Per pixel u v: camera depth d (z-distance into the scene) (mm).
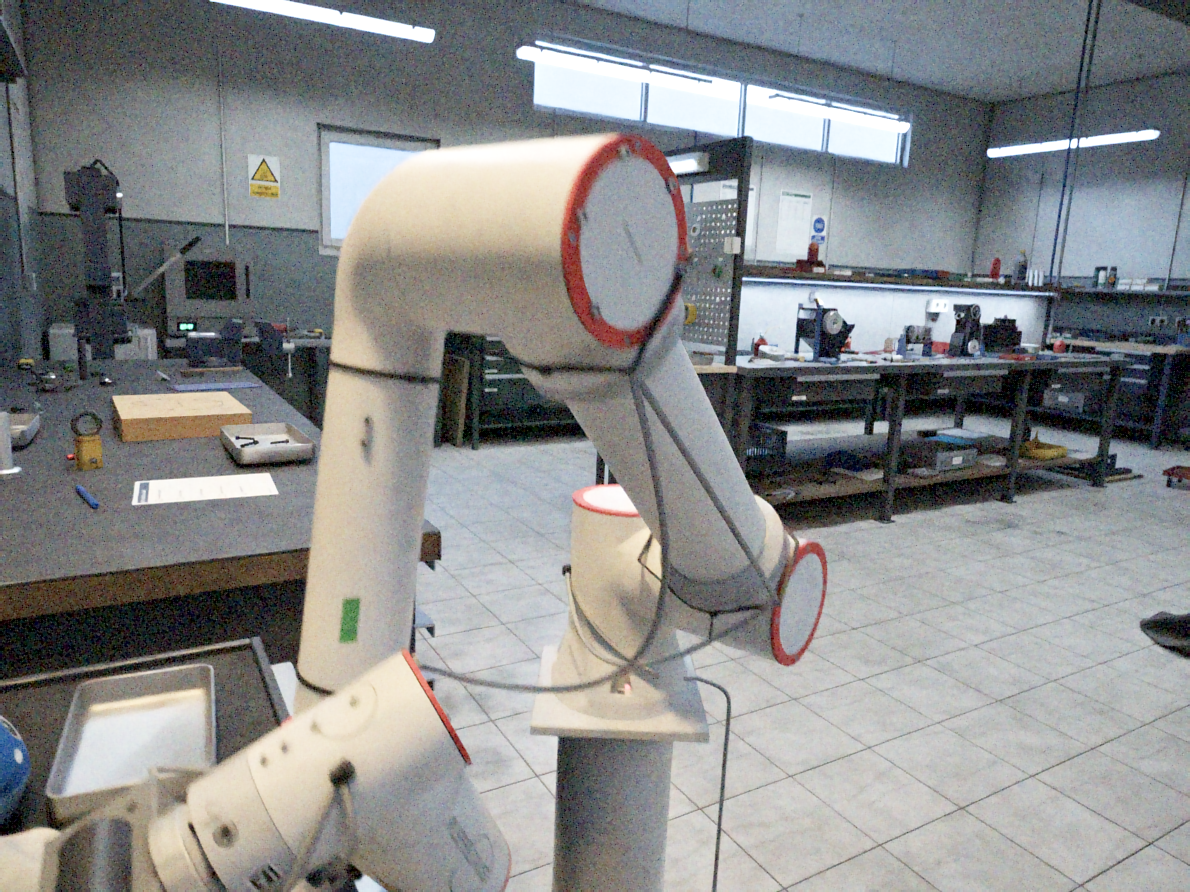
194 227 5377
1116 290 7861
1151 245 7816
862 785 2132
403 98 5895
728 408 3849
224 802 433
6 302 3243
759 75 7440
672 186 469
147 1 5020
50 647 985
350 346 542
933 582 3658
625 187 440
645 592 781
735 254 3719
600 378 492
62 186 4978
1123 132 7185
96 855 425
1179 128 7554
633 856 864
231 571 1056
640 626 819
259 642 968
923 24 6541
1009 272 9071
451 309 489
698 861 1824
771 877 1785
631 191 444
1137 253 7927
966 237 9314
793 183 7879
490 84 6198
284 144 5557
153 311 5348
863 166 8301
